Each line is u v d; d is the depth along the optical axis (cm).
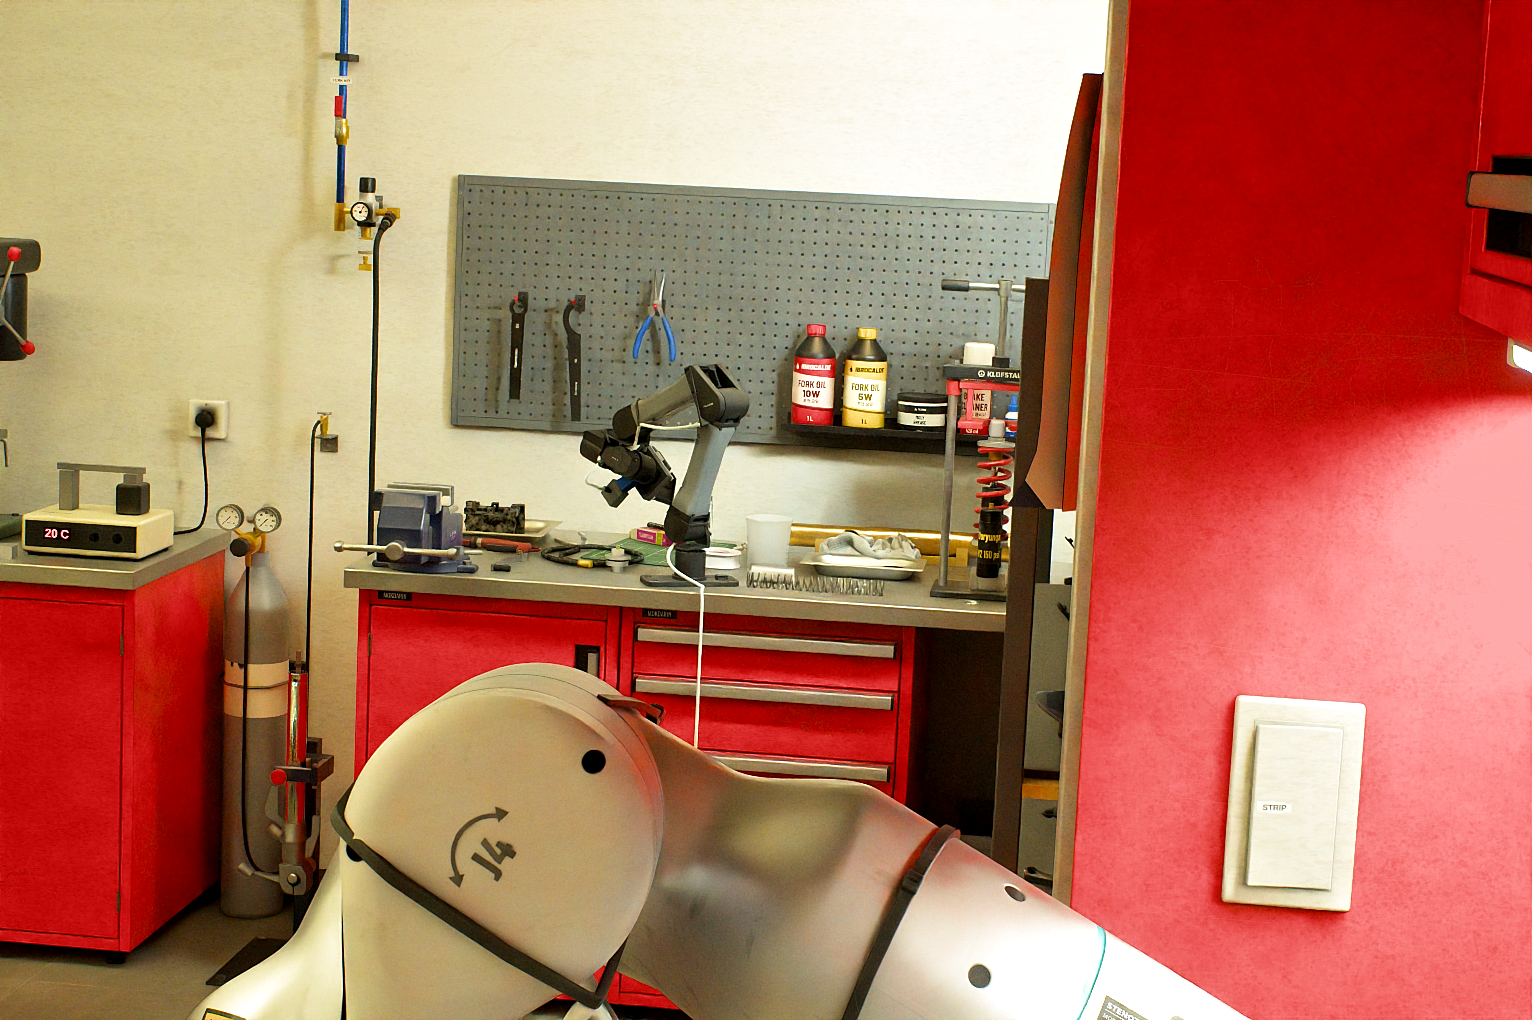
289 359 591.8
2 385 601.2
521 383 583.5
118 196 591.9
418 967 82.2
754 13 568.6
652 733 94.4
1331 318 146.8
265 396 593.6
